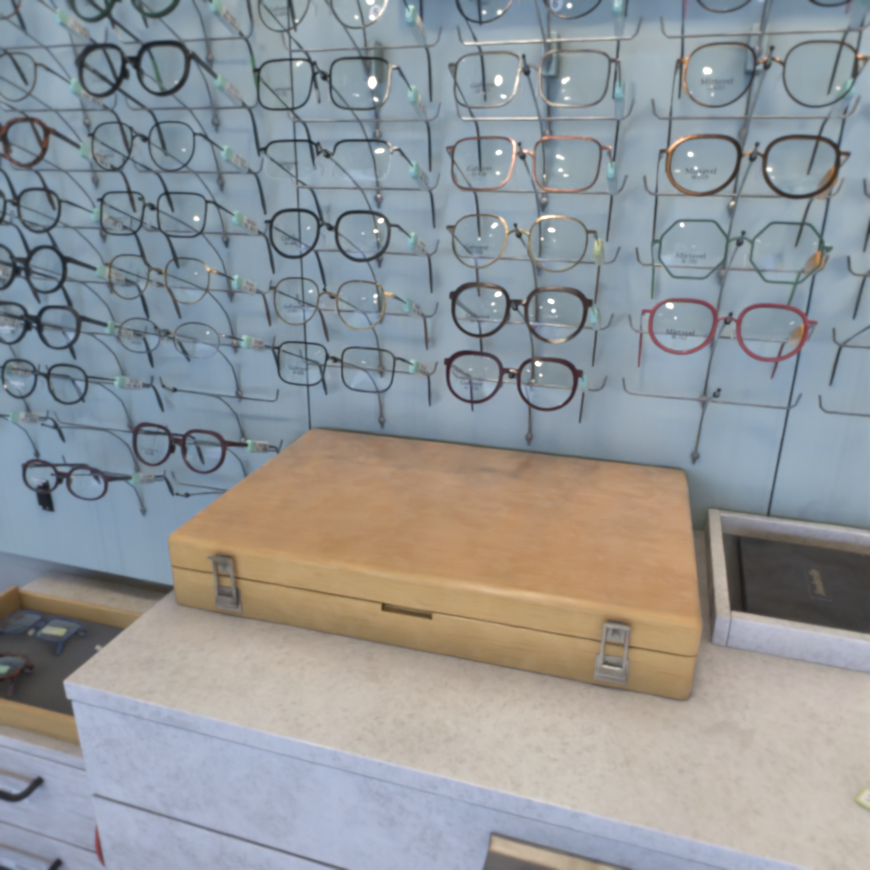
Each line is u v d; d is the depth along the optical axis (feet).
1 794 2.746
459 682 1.839
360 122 2.366
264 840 1.810
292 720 1.706
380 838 1.683
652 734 1.676
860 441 2.390
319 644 1.979
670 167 1.893
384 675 1.861
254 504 2.267
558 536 2.090
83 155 2.553
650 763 1.594
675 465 2.602
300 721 1.703
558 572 1.903
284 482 2.428
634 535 2.101
